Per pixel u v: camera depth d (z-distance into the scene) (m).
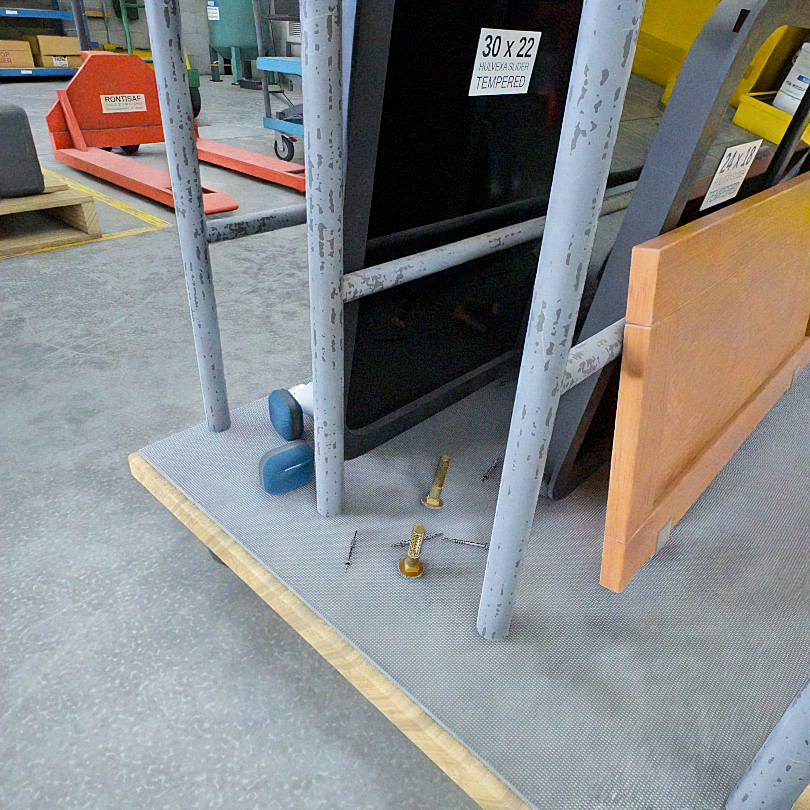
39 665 0.644
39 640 0.670
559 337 0.343
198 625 0.697
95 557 0.775
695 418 0.564
